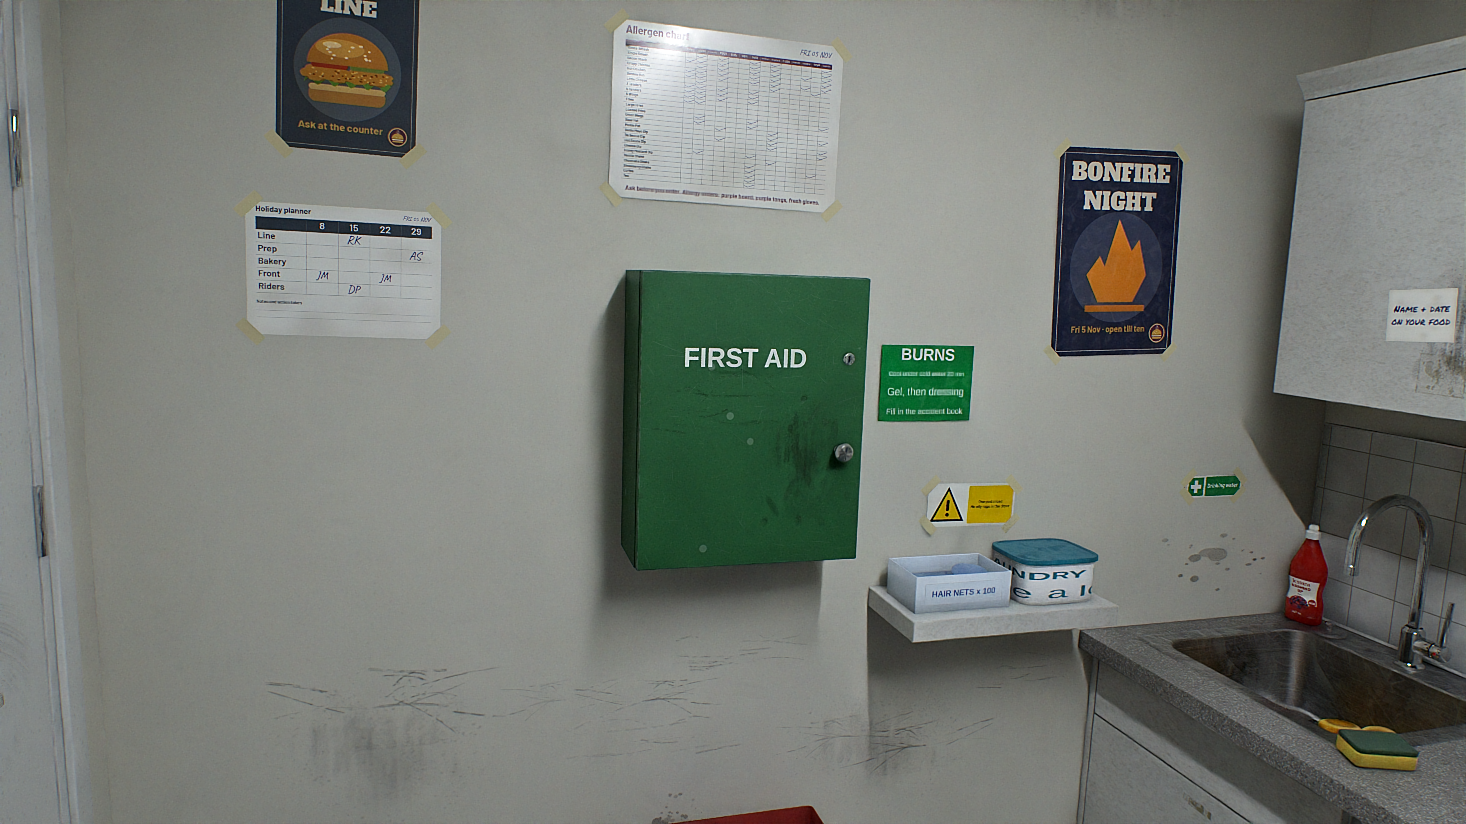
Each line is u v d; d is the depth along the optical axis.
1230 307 1.990
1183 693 1.701
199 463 1.476
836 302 1.565
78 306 1.398
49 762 1.294
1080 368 1.906
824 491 1.608
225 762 1.552
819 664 1.837
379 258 1.506
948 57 1.730
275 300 1.472
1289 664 2.028
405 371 1.543
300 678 1.567
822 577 1.811
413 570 1.593
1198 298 1.963
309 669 1.569
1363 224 1.657
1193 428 2.008
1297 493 2.117
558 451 1.633
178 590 1.494
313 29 1.432
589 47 1.550
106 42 1.360
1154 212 1.899
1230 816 1.644
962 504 1.872
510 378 1.592
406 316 1.530
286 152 1.446
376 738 1.617
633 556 1.556
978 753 1.974
